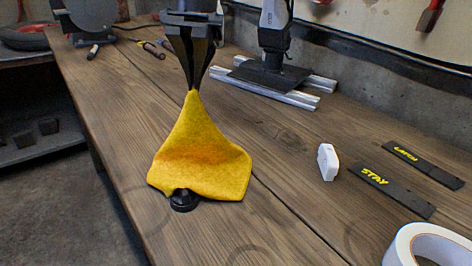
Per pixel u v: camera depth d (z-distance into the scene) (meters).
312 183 0.493
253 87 0.790
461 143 0.594
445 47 0.550
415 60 0.596
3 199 1.554
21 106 1.898
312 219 0.428
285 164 0.532
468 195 0.481
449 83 0.578
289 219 0.425
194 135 0.448
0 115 1.852
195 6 0.351
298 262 0.368
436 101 0.608
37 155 1.638
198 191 0.432
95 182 1.695
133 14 2.055
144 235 0.394
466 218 0.439
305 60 0.884
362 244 0.393
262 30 0.715
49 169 1.770
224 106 0.716
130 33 1.244
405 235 0.351
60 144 1.705
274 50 0.767
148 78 0.862
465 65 0.536
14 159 1.572
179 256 0.369
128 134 0.596
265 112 0.698
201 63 0.383
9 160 1.563
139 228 0.403
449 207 0.455
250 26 1.052
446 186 0.493
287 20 0.710
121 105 0.699
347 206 0.452
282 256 0.374
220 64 0.967
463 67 0.554
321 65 0.839
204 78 0.861
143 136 0.592
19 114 1.914
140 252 1.324
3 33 1.387
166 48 1.066
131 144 0.567
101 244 1.348
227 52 1.076
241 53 1.072
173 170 0.490
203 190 0.434
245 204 0.446
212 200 0.450
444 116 0.604
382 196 0.472
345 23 0.714
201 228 0.406
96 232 1.403
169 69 0.910
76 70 0.876
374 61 0.701
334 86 0.798
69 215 1.481
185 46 0.367
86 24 0.982
